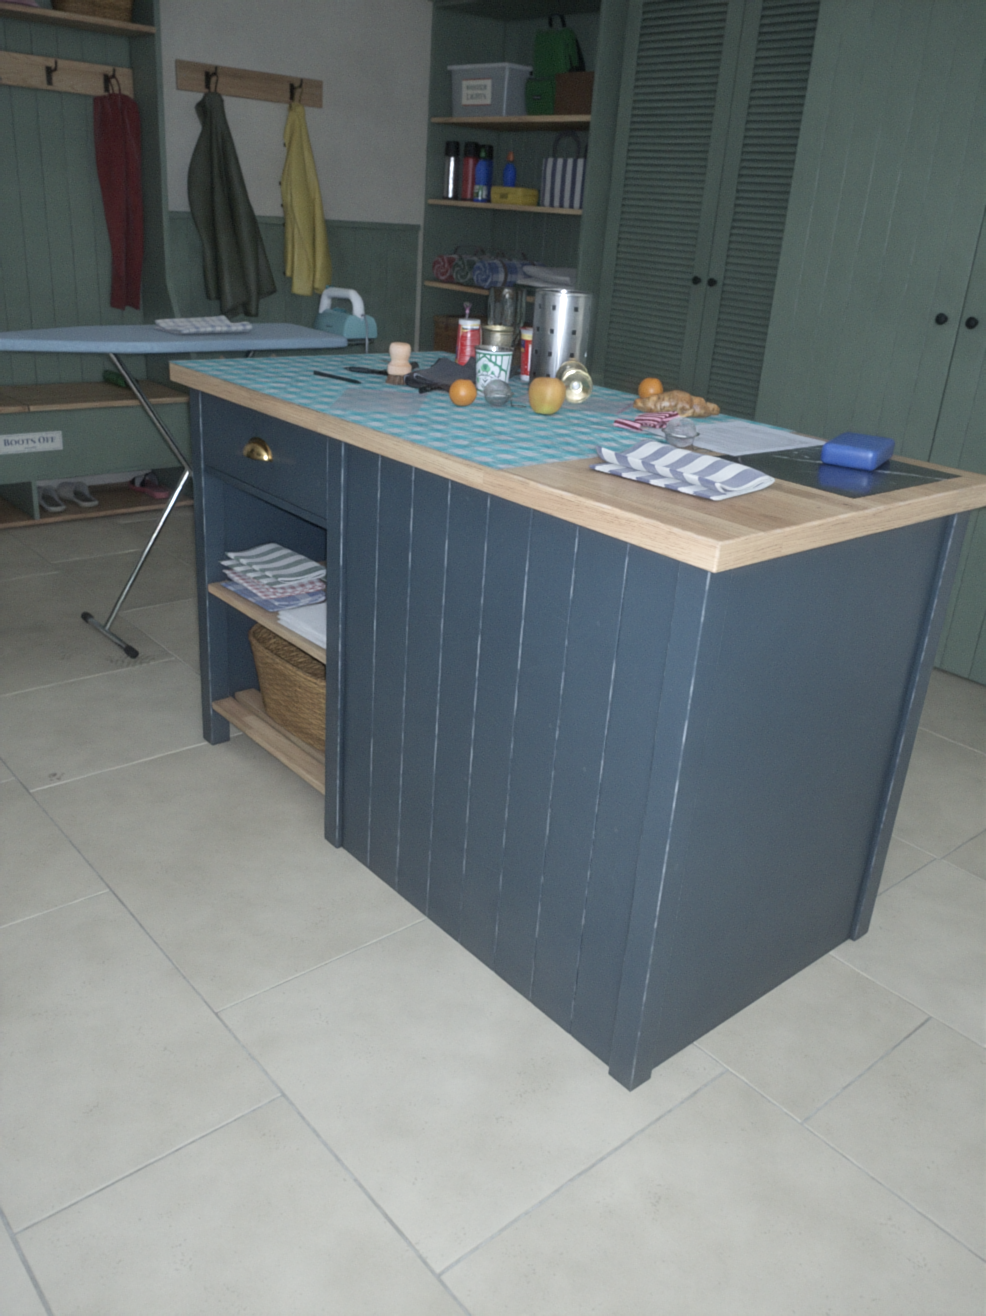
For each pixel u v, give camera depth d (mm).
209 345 2921
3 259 4169
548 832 1727
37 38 3996
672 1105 1668
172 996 1816
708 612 1384
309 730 2390
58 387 4373
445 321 5398
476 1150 1563
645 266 4468
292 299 5026
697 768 1493
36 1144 1521
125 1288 1333
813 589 1560
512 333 2213
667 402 2087
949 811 2584
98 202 4325
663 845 1517
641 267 4497
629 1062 1670
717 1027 1836
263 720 2785
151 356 4619
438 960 1949
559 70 4672
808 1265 1426
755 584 1455
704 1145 1600
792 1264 1426
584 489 1502
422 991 1869
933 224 3139
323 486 2011
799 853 1820
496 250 5611
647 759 1523
